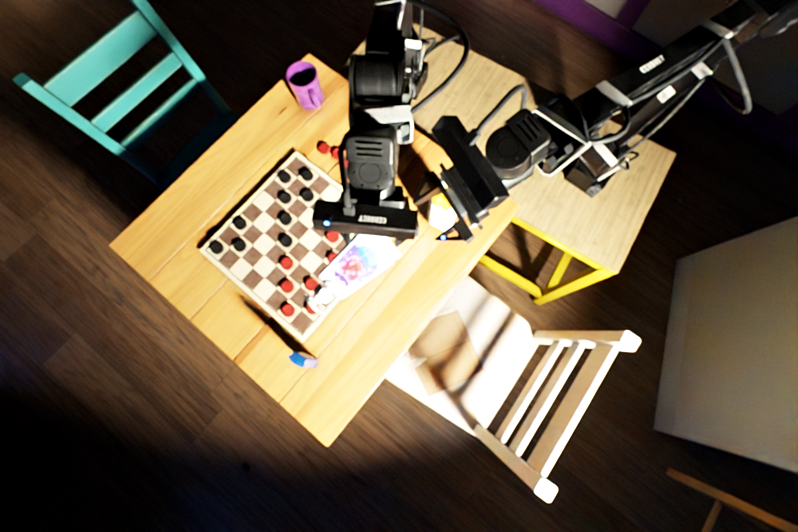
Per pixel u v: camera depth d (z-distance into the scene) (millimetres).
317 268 946
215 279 950
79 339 1646
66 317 1667
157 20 1045
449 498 1512
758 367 1191
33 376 1611
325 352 911
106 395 1594
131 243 971
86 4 2047
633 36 1880
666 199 1808
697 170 1843
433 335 1199
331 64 1970
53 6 2041
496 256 1739
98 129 1091
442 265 961
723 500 1290
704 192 1817
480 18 2042
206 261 961
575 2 1934
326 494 1513
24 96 1917
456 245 973
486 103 1158
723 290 1414
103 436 1558
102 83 1938
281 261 941
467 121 1143
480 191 438
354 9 2052
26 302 1682
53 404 1585
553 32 2023
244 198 1000
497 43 2005
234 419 1575
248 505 1502
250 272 942
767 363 1166
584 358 1638
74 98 1013
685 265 1667
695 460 1549
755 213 1794
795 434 1036
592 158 939
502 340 1205
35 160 1838
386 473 1532
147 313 1673
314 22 2031
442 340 1195
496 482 1526
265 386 893
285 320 916
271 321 927
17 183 1810
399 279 953
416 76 1090
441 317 1211
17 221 1767
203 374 1615
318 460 1541
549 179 1101
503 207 997
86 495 1509
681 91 761
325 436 869
